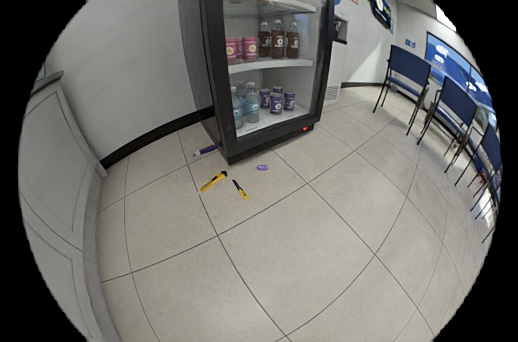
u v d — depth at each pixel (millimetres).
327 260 452
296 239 519
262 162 792
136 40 448
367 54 1588
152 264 427
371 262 412
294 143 895
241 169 763
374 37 1363
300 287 396
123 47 420
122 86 590
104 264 357
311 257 467
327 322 289
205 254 482
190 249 491
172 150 894
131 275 370
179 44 647
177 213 595
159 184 705
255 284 413
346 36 798
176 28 552
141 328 209
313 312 326
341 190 656
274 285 408
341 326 264
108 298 242
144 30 433
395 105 1658
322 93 711
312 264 449
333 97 1235
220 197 653
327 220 562
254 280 422
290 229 548
